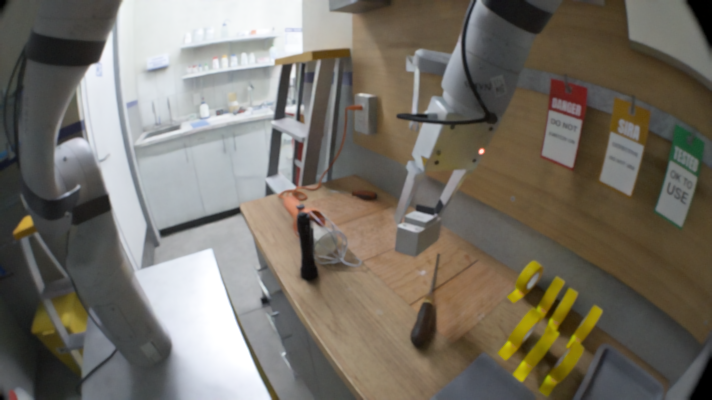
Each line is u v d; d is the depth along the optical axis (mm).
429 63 268
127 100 1597
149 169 1846
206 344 346
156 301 408
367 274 549
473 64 209
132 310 258
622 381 204
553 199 406
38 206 134
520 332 329
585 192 344
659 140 192
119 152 1431
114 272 236
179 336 350
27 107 91
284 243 644
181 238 2138
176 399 250
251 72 2527
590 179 330
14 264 600
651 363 190
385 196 858
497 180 514
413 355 373
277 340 1323
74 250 208
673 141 158
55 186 146
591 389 227
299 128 1002
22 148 107
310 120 872
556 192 398
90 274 203
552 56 325
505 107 232
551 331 298
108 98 1214
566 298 354
